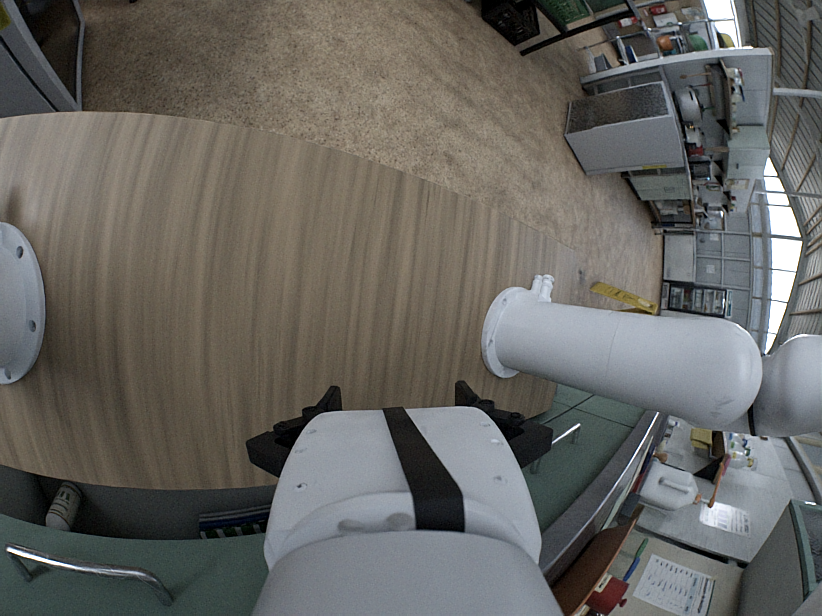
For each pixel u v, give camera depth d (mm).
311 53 761
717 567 270
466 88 1167
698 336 162
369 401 271
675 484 586
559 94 1703
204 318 184
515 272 375
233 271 193
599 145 1605
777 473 462
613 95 1427
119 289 144
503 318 345
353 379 259
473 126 1213
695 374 153
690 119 1280
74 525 191
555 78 1672
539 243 404
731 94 941
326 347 241
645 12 1980
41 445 94
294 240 216
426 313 297
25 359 88
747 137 1194
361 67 873
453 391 334
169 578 100
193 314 179
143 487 153
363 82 890
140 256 151
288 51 716
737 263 3735
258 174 192
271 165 196
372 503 58
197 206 171
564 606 149
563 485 277
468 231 317
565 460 333
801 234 2029
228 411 198
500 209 1366
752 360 112
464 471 88
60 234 108
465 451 102
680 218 3760
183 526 330
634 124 1264
